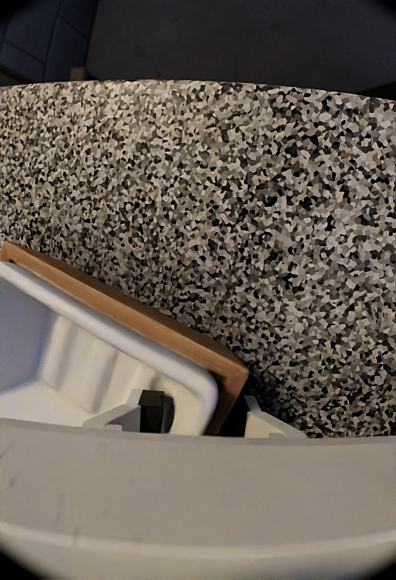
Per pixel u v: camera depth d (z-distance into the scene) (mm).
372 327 128
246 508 58
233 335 145
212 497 60
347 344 132
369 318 128
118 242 154
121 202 150
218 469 69
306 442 83
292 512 57
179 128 137
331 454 77
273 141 127
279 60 904
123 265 155
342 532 51
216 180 136
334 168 123
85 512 52
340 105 118
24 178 164
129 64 1031
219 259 141
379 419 133
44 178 160
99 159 150
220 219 138
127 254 154
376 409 133
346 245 126
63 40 935
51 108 152
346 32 835
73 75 997
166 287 151
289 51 891
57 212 161
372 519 54
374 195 120
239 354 146
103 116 145
